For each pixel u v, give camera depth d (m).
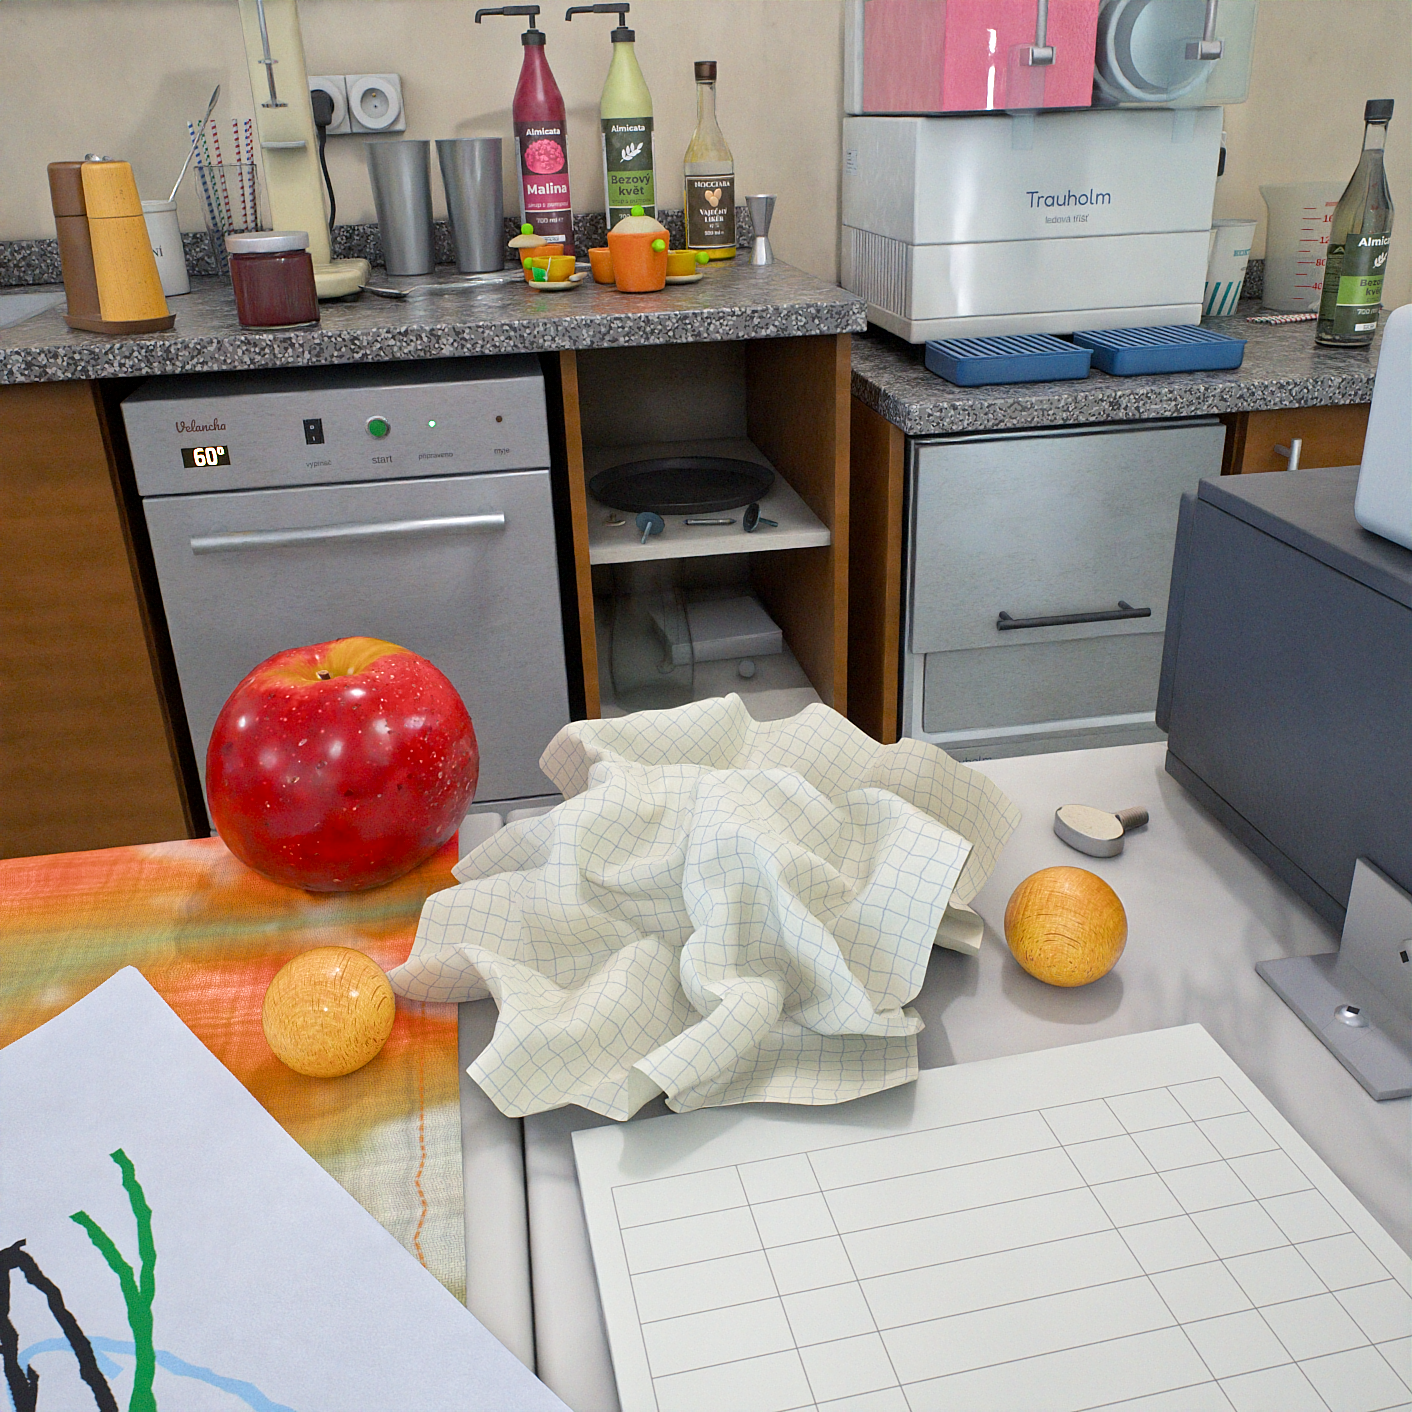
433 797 0.368
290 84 1.625
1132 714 1.829
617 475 1.944
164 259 1.716
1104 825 0.396
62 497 1.479
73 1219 0.272
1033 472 1.642
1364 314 1.746
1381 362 0.323
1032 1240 0.257
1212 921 0.359
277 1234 0.267
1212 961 0.343
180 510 1.510
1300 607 0.347
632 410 2.134
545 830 0.345
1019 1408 0.224
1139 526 1.694
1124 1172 0.272
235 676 1.596
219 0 1.831
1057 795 0.427
